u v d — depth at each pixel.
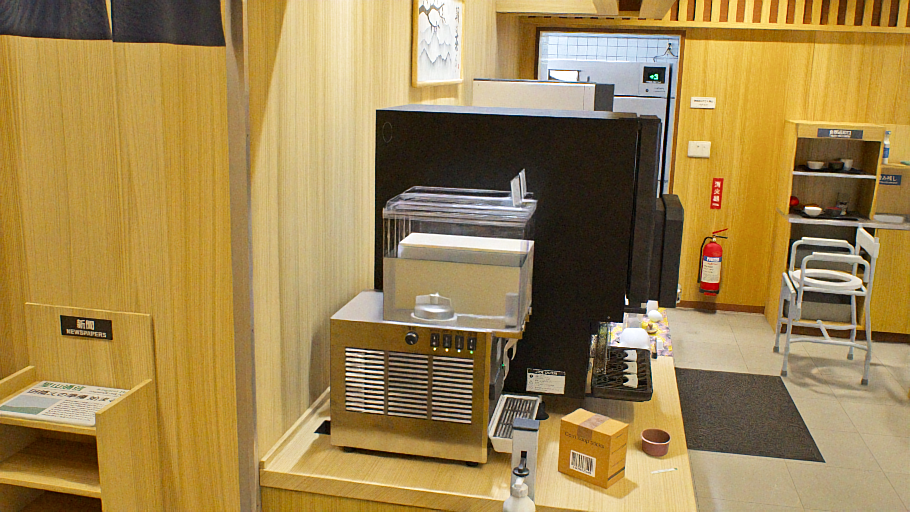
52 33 1.238
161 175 1.902
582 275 2.264
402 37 3.071
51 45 1.890
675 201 2.345
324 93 2.312
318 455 2.123
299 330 2.252
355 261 2.702
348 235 2.611
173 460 2.058
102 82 1.883
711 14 6.071
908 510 3.574
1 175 1.987
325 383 2.493
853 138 5.733
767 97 6.176
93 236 1.971
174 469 2.063
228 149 1.854
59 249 1.997
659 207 2.309
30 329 2.045
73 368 2.044
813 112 6.133
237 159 1.855
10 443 1.993
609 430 1.984
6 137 1.963
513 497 1.681
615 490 1.986
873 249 4.864
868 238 5.013
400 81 3.087
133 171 1.914
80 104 1.906
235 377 1.972
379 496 1.990
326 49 2.302
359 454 2.135
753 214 6.371
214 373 1.980
